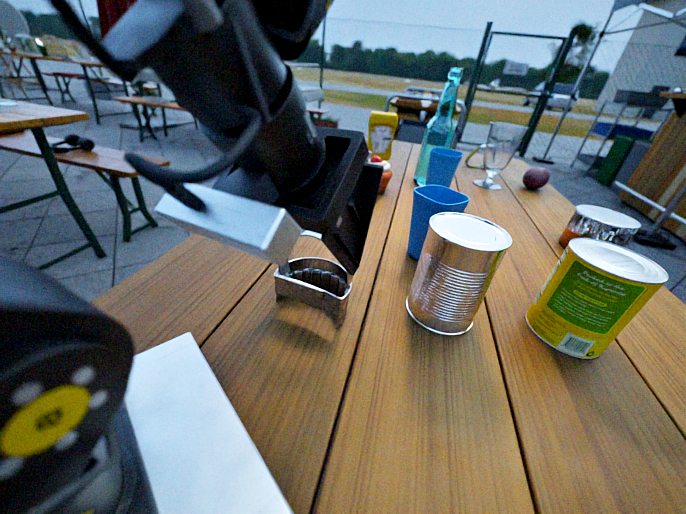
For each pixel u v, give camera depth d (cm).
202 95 12.9
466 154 108.2
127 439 17.6
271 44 13.8
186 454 18.1
